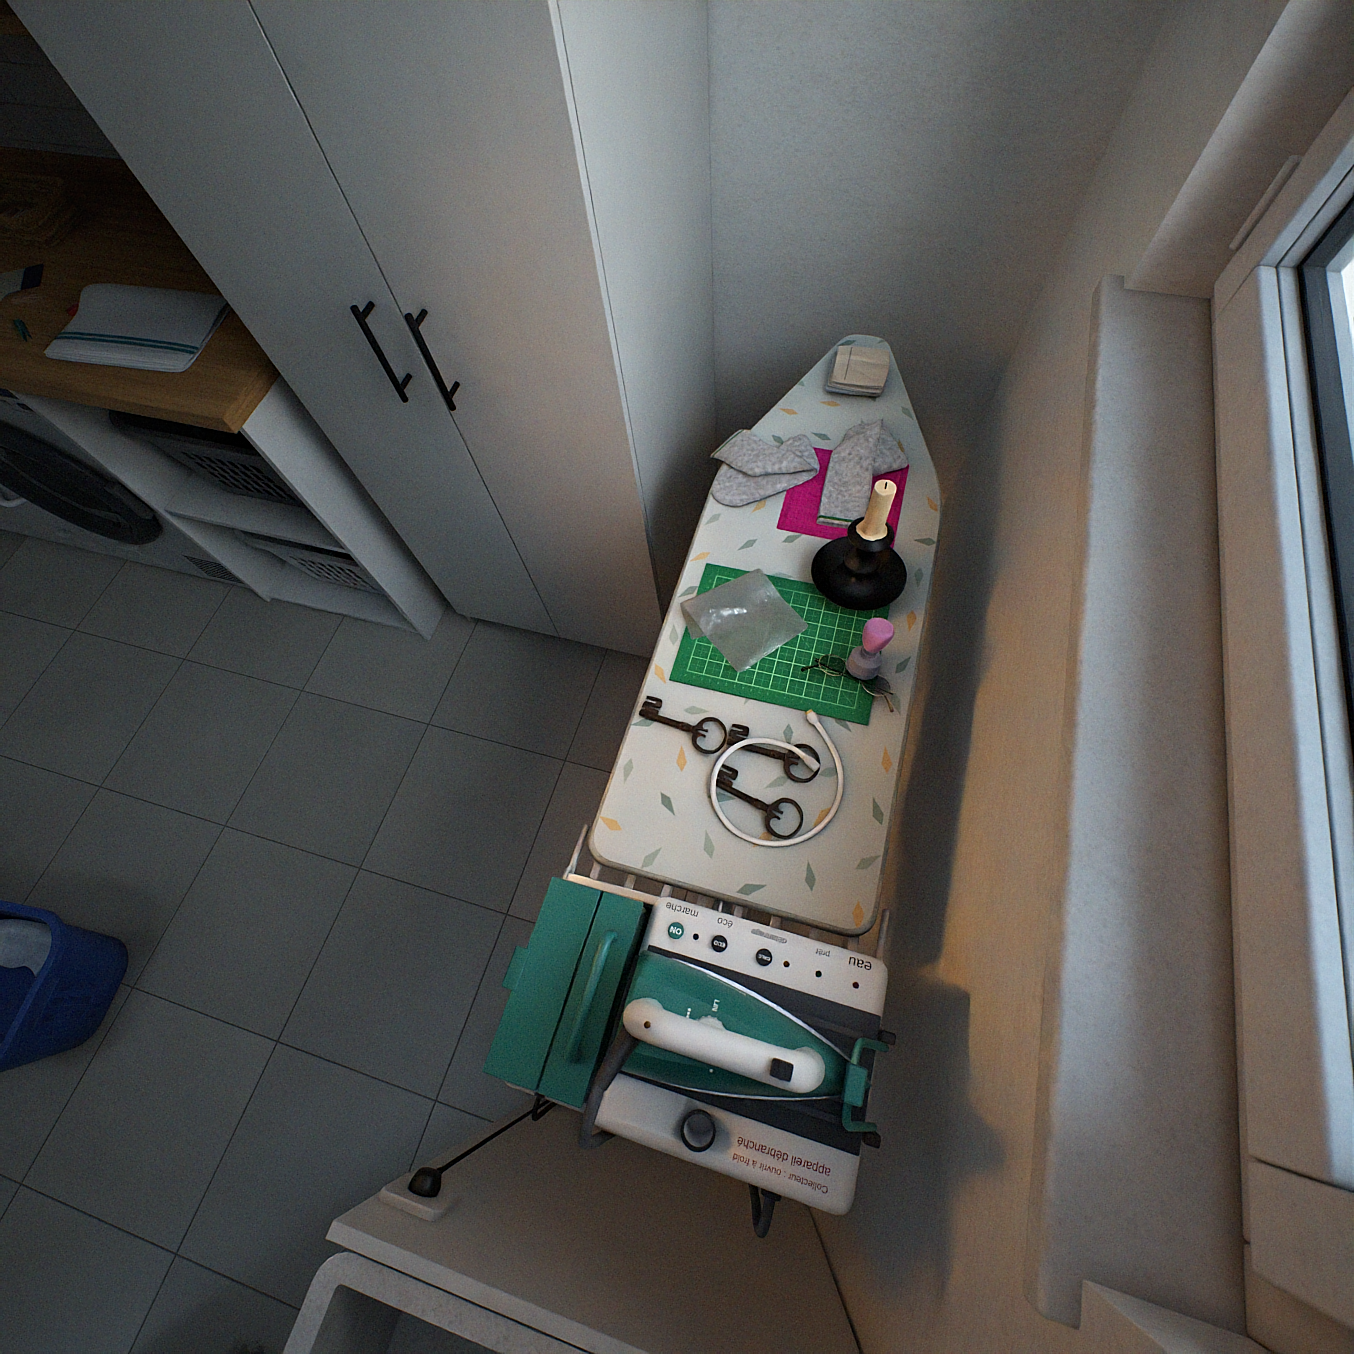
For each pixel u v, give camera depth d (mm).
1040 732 697
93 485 1661
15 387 1325
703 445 1634
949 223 1151
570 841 1761
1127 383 713
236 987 1661
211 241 968
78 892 1787
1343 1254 328
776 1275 907
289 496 1694
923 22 933
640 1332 669
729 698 943
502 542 1522
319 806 1846
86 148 1503
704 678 955
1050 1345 427
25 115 1470
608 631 1796
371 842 1795
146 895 1772
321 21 671
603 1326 660
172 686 2038
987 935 706
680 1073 592
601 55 716
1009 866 692
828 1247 1056
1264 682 483
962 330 1315
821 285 1313
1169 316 751
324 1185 1475
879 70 993
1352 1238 326
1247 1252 407
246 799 1868
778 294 1355
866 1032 652
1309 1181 357
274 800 1862
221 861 1798
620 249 883
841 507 1060
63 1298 1420
